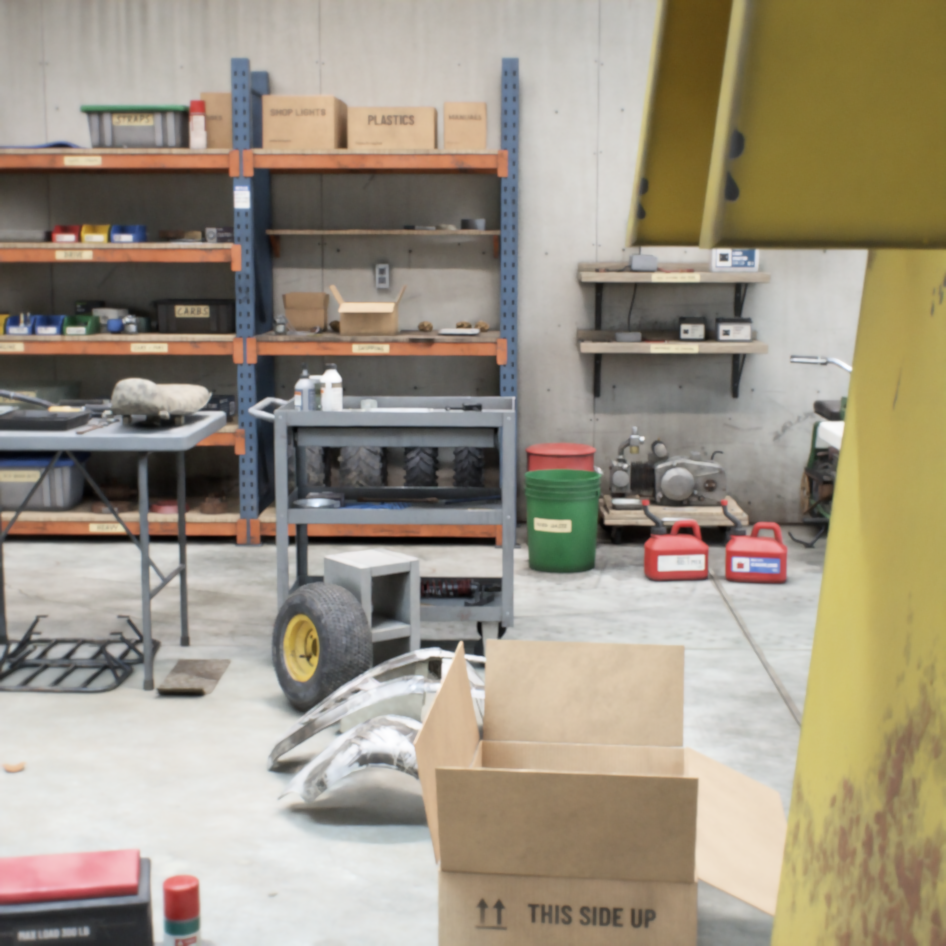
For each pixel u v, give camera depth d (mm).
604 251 6864
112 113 6376
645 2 6702
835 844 172
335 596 4117
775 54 109
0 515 4845
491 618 4573
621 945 2381
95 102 6822
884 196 110
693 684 4478
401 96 6786
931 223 111
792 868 192
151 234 6901
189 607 5411
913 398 159
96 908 2156
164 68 6793
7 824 3388
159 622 5193
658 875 2352
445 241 6874
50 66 6804
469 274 6893
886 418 169
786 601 5522
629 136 6788
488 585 4870
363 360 6961
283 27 6755
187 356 6978
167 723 4102
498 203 6844
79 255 6357
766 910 2358
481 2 6719
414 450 6595
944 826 134
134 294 6943
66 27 6777
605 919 2378
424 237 6874
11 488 6624
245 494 6480
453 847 2368
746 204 111
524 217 6851
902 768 149
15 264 6936
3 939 2140
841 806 171
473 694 3526
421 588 4870
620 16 6714
